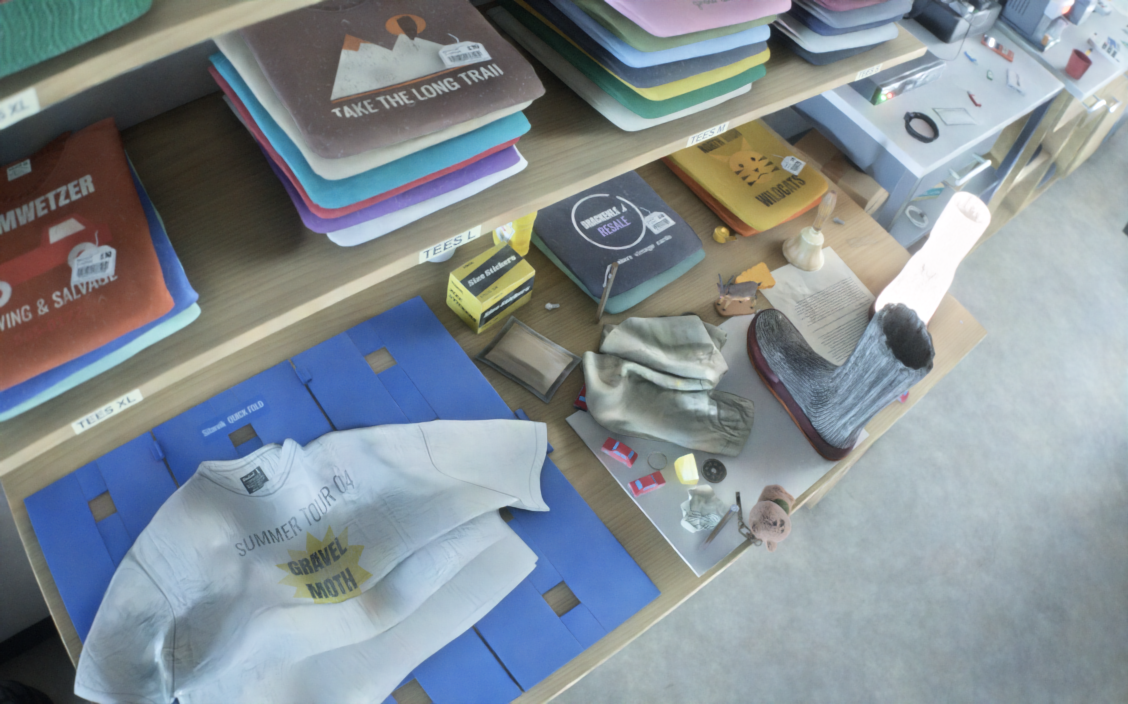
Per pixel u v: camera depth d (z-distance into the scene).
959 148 1.591
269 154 0.789
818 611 1.906
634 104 0.957
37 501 0.975
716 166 1.540
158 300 0.661
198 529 0.994
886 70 1.614
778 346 1.303
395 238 0.835
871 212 1.953
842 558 2.002
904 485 2.161
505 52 0.818
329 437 1.046
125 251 0.684
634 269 1.350
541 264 1.382
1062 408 2.440
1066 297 2.777
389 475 1.047
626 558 1.099
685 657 1.793
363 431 1.059
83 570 0.938
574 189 0.934
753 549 1.981
